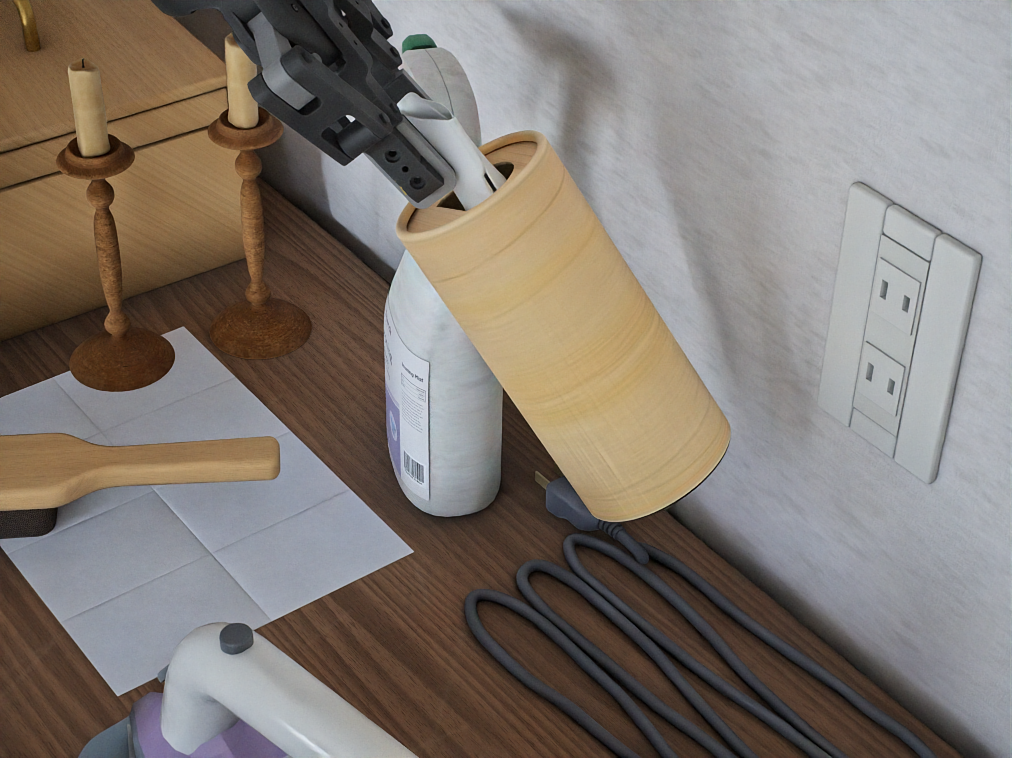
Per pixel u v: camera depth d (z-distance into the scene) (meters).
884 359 0.817
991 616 0.832
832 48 0.783
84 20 1.138
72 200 1.072
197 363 1.083
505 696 0.886
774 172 0.841
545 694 0.881
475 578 0.948
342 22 0.751
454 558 0.959
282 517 0.981
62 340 1.098
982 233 0.752
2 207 1.048
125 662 0.898
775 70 0.816
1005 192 0.734
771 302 0.877
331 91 0.716
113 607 0.927
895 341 0.808
